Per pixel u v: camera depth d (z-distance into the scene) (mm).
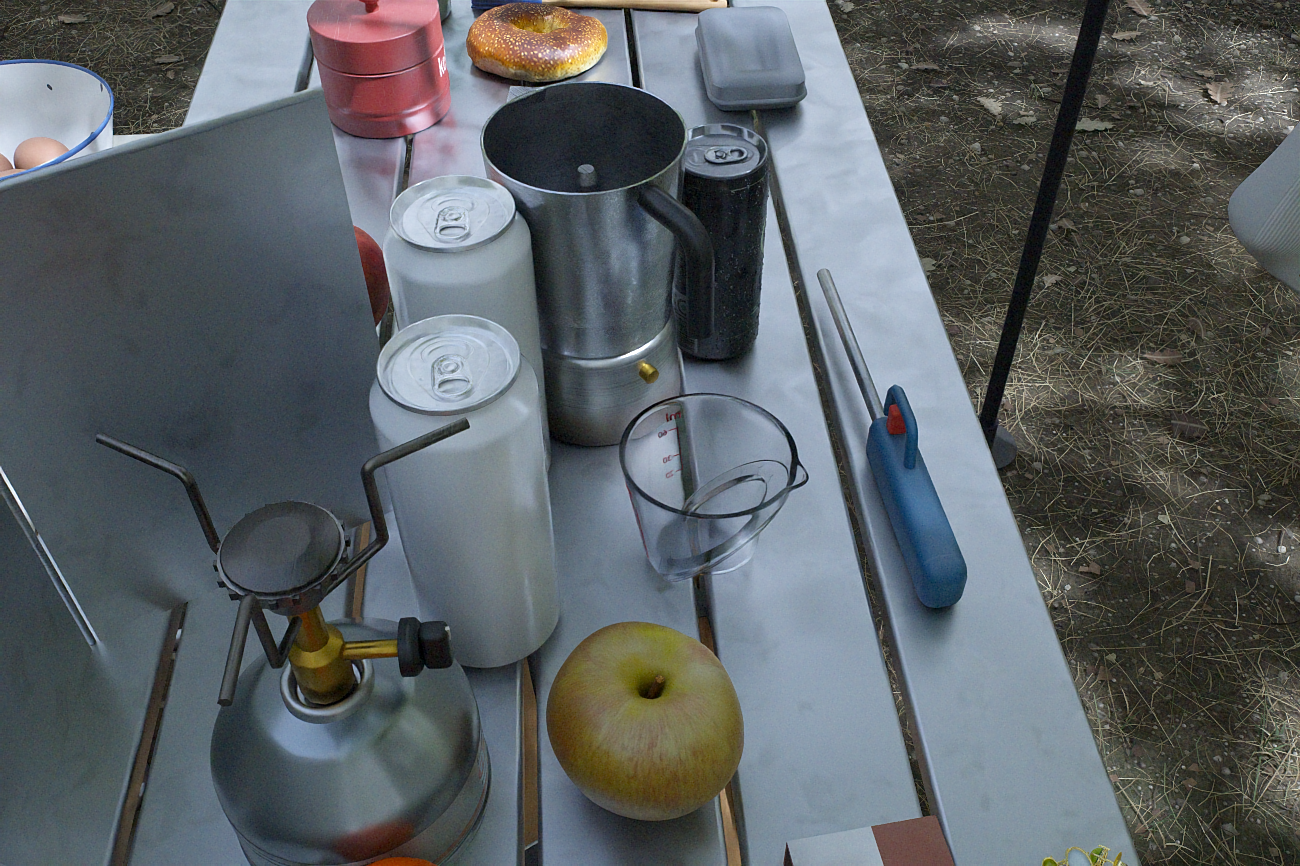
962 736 546
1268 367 1865
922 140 2304
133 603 581
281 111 468
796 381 705
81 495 527
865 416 685
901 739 545
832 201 827
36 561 528
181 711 556
